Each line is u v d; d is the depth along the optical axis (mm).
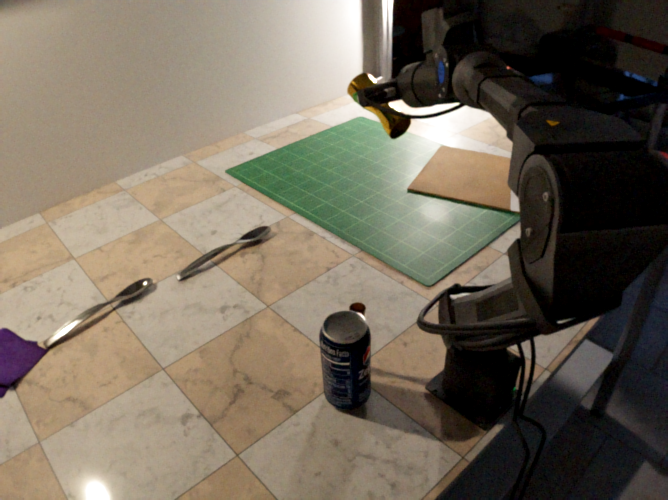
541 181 298
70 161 1083
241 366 696
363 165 1165
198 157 1255
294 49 1369
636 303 1247
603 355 1407
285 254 904
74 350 732
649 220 290
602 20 3051
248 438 602
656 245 297
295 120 1419
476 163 1141
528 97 371
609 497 1287
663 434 1426
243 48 1262
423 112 1425
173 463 576
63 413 638
